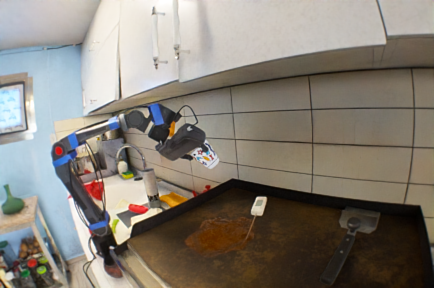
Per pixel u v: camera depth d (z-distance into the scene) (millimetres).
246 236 419
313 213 465
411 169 351
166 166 1165
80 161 1316
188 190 1021
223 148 811
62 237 1340
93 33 1048
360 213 393
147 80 557
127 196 1290
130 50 623
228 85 724
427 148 315
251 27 296
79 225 719
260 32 287
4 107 977
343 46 208
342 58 309
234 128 758
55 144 463
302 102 555
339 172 504
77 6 916
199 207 586
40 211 1139
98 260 512
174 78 460
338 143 498
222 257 354
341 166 498
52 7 797
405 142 360
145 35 535
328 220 418
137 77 603
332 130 505
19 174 1093
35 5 686
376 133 416
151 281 315
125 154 1594
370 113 421
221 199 629
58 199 1365
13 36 826
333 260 263
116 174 1529
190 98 902
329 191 532
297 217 463
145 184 902
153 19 427
